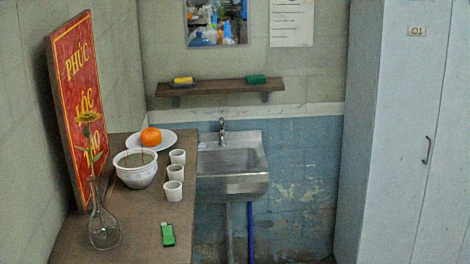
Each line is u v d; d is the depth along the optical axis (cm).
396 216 211.5
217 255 266.1
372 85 185.5
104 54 137.2
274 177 246.3
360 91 202.6
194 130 135.8
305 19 208.9
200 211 250.2
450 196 210.9
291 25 209.4
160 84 211.1
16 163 71.2
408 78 179.6
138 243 87.6
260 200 251.9
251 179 203.1
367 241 216.2
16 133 71.8
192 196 103.5
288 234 265.5
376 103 183.0
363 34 191.8
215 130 229.1
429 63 177.7
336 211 262.4
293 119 232.1
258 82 210.2
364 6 186.9
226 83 211.3
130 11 179.9
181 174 107.7
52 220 86.8
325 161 245.9
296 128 234.6
